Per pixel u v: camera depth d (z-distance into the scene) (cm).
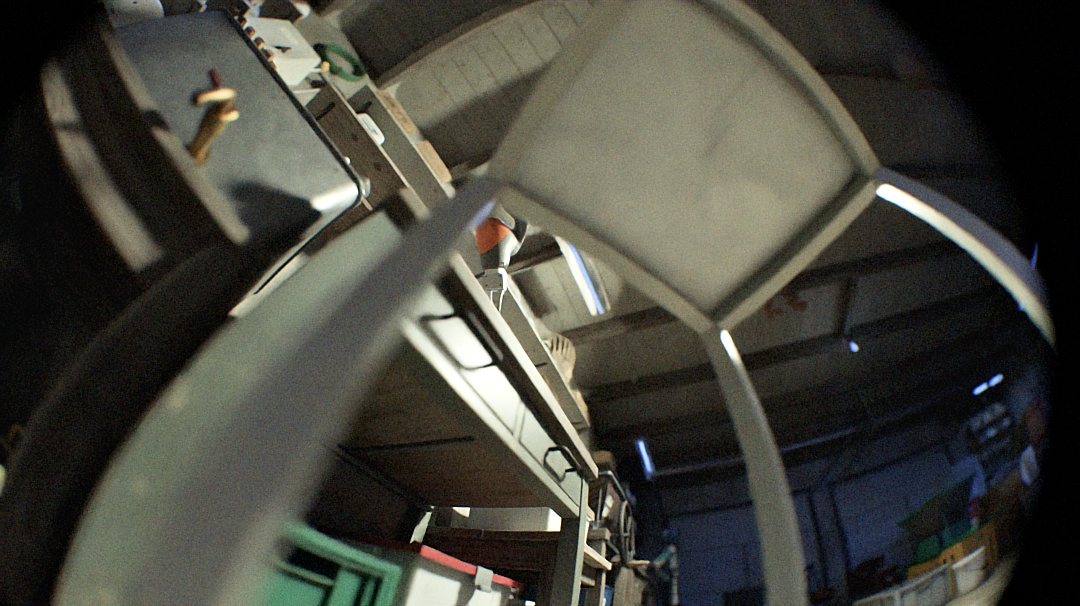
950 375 159.6
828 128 17.8
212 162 24.5
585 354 309.5
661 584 363.8
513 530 99.0
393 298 14.7
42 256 18.9
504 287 111.1
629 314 262.9
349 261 32.0
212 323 36.0
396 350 41.0
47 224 18.1
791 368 259.9
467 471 73.0
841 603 90.0
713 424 323.6
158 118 14.3
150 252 19.4
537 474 60.8
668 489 469.6
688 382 285.0
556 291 263.7
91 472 27.6
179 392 15.5
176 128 18.9
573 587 62.9
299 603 25.7
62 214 20.6
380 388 54.2
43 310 15.5
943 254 86.1
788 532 19.7
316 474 81.8
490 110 163.8
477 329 46.3
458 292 49.6
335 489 85.7
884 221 119.7
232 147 26.6
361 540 54.1
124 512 9.9
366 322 13.1
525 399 64.1
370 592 34.2
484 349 54.3
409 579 45.6
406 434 65.0
